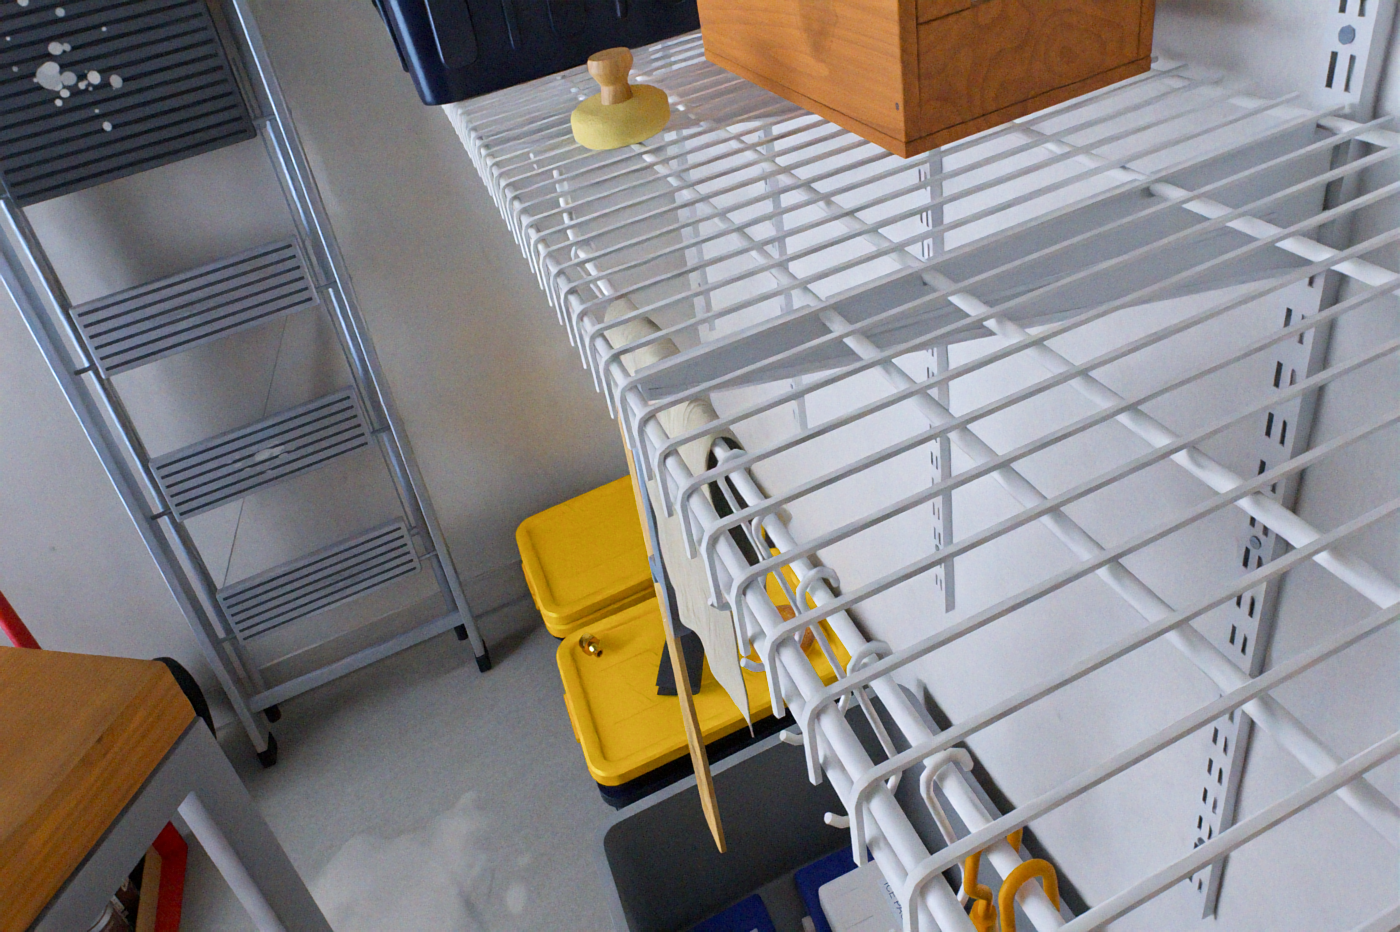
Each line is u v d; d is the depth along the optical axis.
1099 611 0.848
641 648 1.512
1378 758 0.205
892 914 1.237
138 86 1.328
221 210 1.506
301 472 1.612
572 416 1.900
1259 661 0.665
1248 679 0.230
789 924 1.335
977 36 0.499
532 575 1.708
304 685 1.770
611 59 0.608
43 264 1.407
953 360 0.962
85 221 1.444
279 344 1.589
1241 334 0.597
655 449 0.385
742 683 0.549
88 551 1.660
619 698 1.440
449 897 1.509
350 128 1.524
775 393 1.564
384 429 1.645
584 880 1.489
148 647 1.778
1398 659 0.560
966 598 1.105
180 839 1.663
